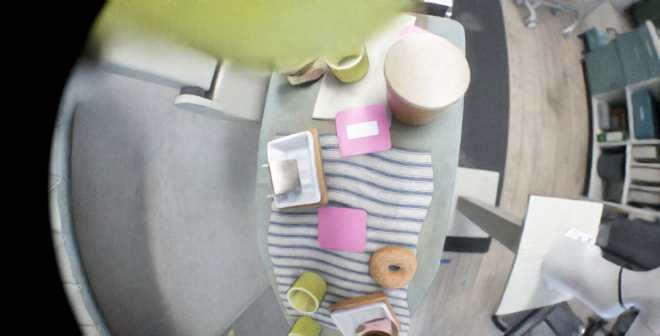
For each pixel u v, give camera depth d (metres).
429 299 1.333
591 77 0.946
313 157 0.276
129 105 0.105
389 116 0.315
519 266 0.387
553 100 1.127
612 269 0.202
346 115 0.308
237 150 0.433
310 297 0.347
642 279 0.122
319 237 0.334
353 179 0.330
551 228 0.374
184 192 0.268
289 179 0.268
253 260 0.536
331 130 0.322
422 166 0.325
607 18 0.888
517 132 1.173
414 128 0.320
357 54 0.297
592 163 1.076
